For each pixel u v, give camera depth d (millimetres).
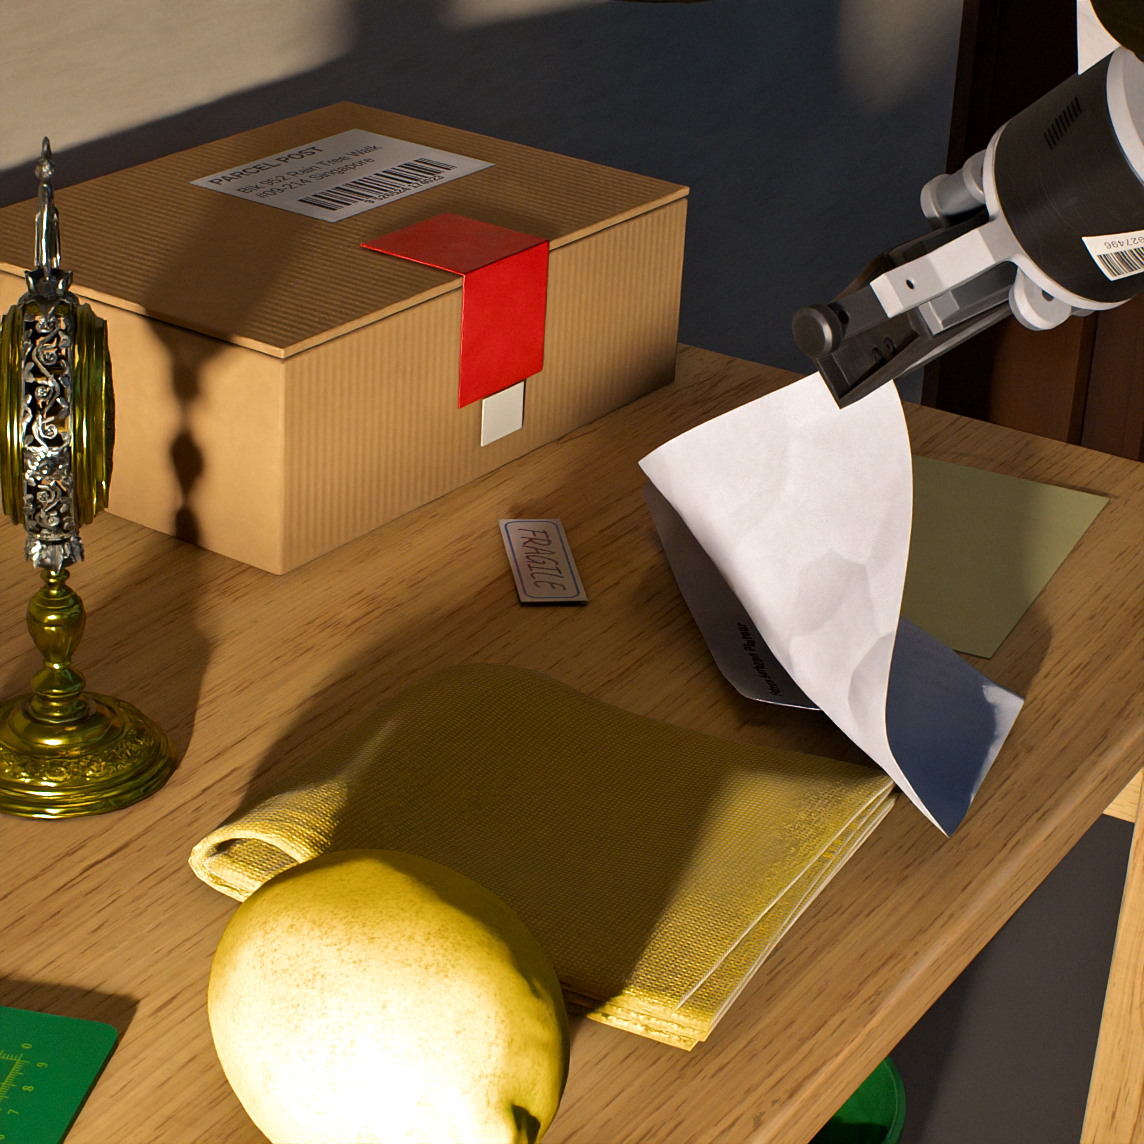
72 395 729
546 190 1058
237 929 626
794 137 1688
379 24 1268
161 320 919
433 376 966
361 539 956
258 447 912
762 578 833
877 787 794
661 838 765
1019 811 810
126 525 956
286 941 609
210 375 914
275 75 1209
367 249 985
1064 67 2821
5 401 728
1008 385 2980
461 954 601
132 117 1130
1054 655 904
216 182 1046
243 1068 608
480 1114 589
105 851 762
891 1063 1543
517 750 804
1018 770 833
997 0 2828
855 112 1757
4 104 1060
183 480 937
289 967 604
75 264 955
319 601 911
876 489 799
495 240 996
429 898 612
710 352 1138
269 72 1204
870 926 749
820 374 800
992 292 717
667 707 857
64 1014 691
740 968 711
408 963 597
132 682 852
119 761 787
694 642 899
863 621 788
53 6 1069
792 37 1649
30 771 778
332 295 940
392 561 941
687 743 820
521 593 919
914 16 1799
